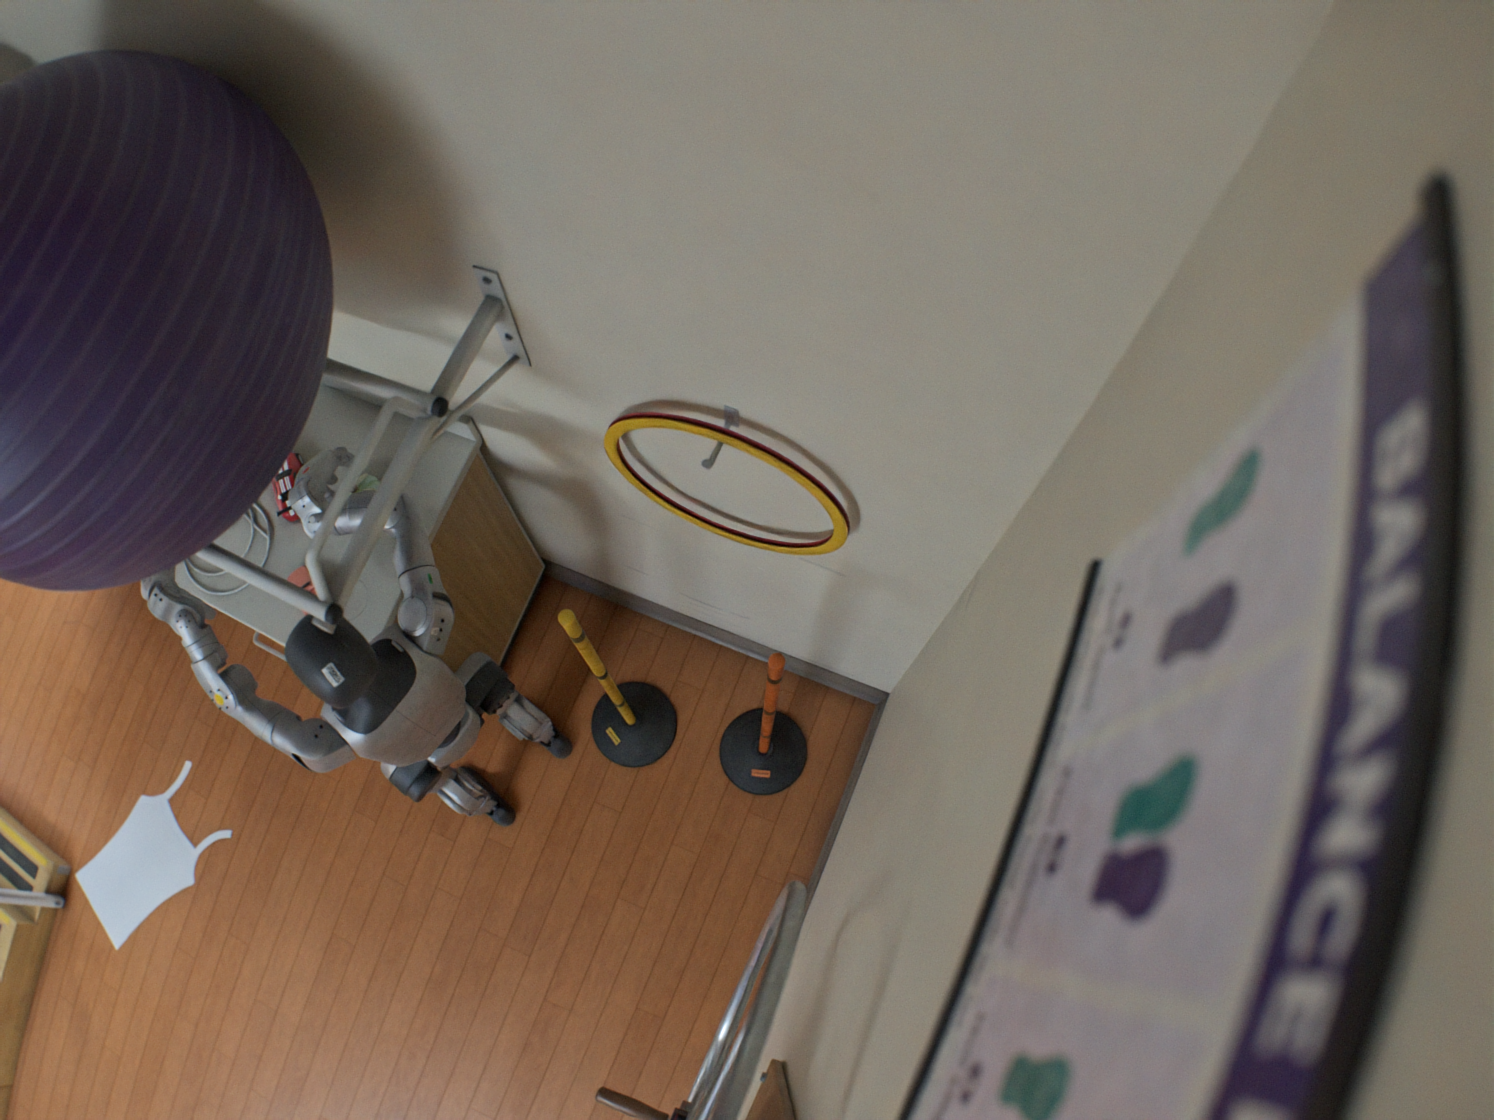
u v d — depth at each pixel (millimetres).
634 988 2299
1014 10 585
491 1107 2178
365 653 1258
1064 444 1091
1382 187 346
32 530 752
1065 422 1050
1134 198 705
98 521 790
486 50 817
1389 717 242
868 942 1131
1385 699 248
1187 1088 265
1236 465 464
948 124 719
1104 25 563
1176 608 491
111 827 2374
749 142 831
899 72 686
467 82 872
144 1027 2180
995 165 740
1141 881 393
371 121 984
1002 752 826
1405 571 259
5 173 625
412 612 1440
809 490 1389
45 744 2444
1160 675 479
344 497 1081
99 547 819
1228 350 544
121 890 2310
